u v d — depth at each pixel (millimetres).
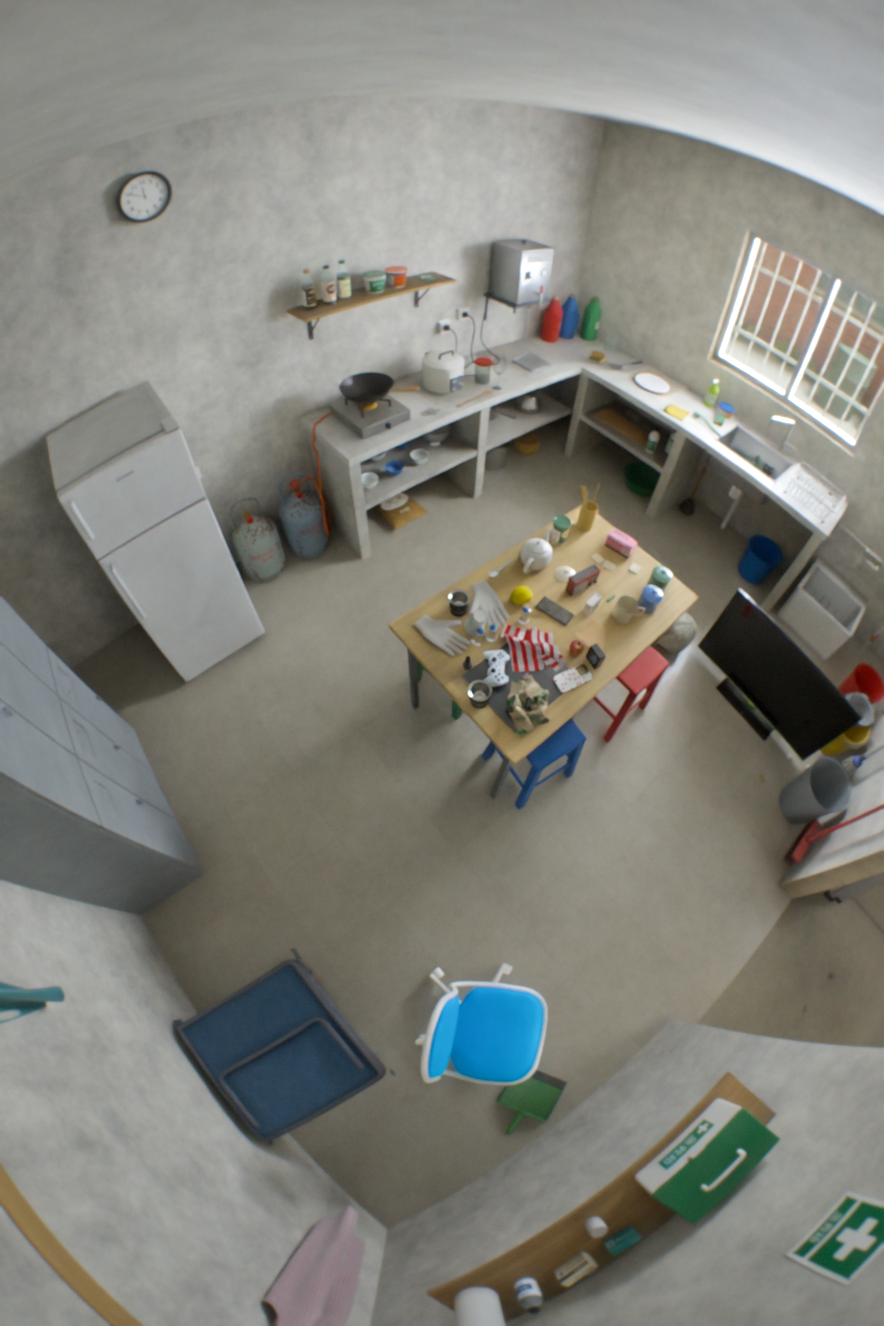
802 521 2491
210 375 2192
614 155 2353
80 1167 487
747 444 2951
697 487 3416
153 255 1557
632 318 3195
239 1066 1347
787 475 2672
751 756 2521
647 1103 1246
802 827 2173
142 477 1703
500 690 1906
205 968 1865
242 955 1923
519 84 922
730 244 2249
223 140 1327
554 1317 357
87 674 2690
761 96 345
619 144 2262
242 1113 1247
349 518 3006
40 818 1118
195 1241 507
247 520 2742
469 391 2933
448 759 2515
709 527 3522
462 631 2052
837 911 1980
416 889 2153
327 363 2606
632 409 3639
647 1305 291
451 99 1681
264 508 3050
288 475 3000
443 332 2921
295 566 3184
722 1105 747
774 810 2338
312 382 2635
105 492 1624
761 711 2608
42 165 781
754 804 2364
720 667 2769
